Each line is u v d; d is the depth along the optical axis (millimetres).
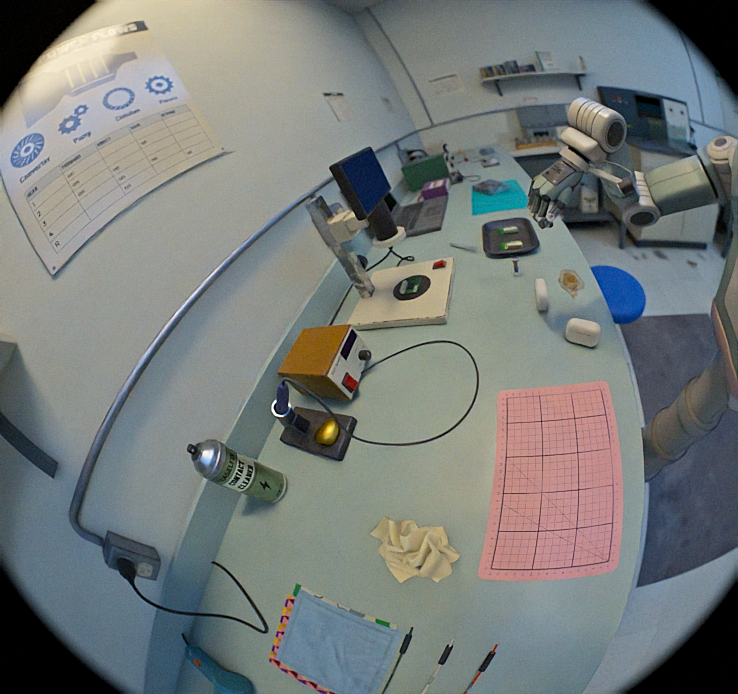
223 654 133
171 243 340
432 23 838
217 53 280
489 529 225
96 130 137
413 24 884
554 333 362
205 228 398
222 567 288
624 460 186
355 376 467
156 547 231
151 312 315
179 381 356
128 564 140
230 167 426
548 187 218
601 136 132
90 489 168
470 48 960
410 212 960
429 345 474
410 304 546
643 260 1168
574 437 245
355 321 593
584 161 173
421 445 349
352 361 462
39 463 91
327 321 683
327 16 634
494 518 232
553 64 735
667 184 140
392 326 550
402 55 1175
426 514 275
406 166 1104
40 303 133
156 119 239
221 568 287
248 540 328
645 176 177
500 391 345
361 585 228
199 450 287
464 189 983
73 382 186
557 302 396
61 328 171
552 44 614
